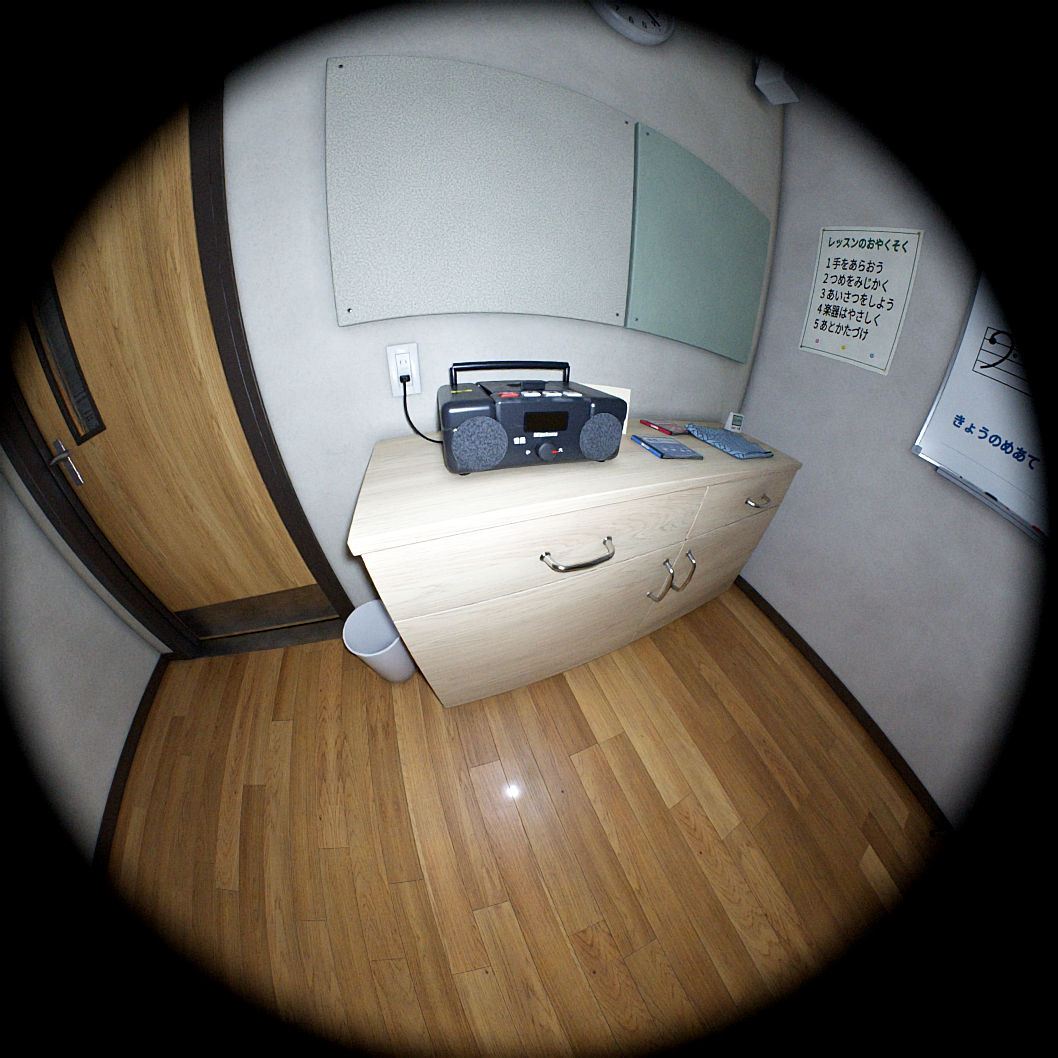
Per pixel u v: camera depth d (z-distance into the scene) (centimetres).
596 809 52.9
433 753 66.2
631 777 59.1
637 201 37.6
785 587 90.4
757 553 104.1
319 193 23.7
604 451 45.5
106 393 24.1
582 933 26.3
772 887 22.5
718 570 84.9
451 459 40.1
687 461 53.3
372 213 29.1
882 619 47.3
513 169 29.6
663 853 40.0
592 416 41.4
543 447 40.7
